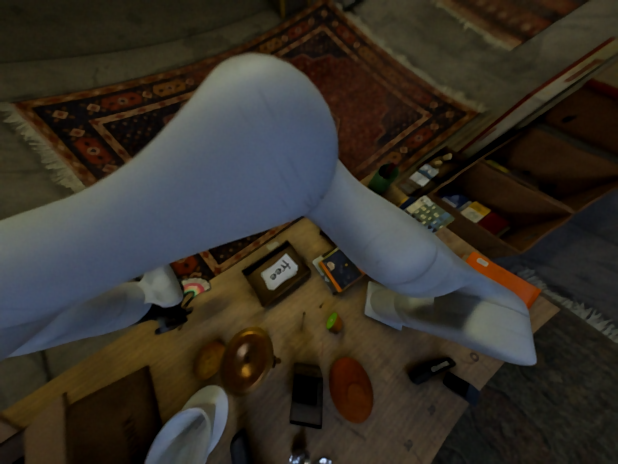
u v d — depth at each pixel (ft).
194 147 0.307
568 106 4.235
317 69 7.069
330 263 1.945
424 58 7.336
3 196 4.845
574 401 4.012
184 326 1.871
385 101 6.673
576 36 7.462
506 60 7.225
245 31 7.436
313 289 2.026
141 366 1.775
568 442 3.825
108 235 0.389
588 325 4.448
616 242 5.097
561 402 3.989
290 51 7.273
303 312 1.935
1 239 0.425
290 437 1.650
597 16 7.711
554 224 3.830
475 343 0.960
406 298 1.389
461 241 2.318
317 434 1.662
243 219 0.383
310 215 0.678
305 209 0.404
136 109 5.935
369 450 1.657
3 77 5.902
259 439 1.641
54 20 6.711
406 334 1.931
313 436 1.658
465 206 4.589
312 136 0.315
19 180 4.989
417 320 1.243
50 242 0.407
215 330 1.862
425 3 8.207
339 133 6.166
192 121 0.297
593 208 5.387
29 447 1.117
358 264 0.719
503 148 4.933
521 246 3.692
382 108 6.569
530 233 3.981
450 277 0.692
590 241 5.087
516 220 4.388
